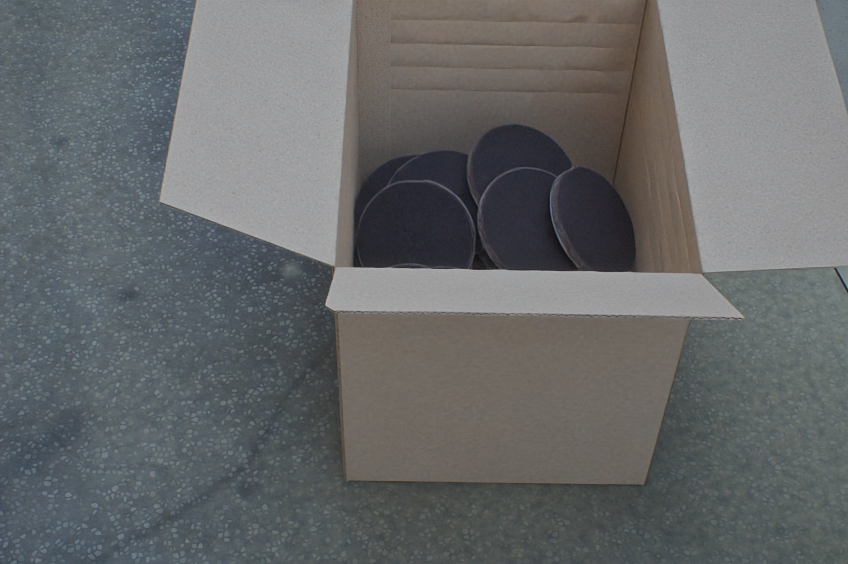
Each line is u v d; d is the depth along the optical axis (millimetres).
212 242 1511
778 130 1164
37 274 1474
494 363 1160
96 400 1368
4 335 1419
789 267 1064
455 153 1386
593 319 1112
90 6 1775
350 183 1289
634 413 1220
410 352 1148
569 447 1263
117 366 1396
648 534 1285
